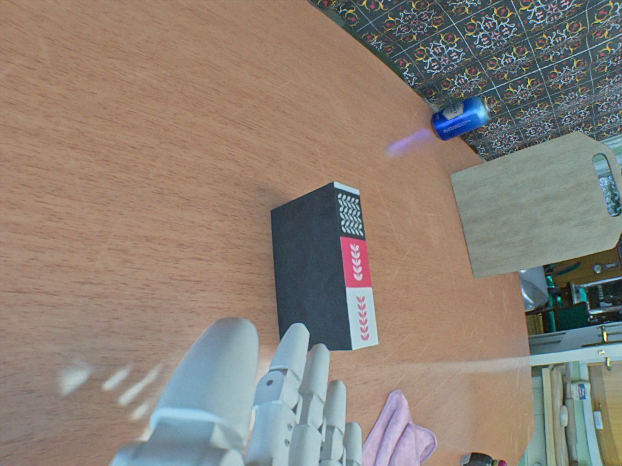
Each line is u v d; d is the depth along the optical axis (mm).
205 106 267
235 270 254
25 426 127
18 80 157
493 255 619
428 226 536
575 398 1537
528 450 1275
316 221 254
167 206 224
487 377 605
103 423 155
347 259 236
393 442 319
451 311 530
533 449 1260
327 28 463
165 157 230
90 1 199
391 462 309
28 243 149
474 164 888
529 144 922
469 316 588
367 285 246
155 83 234
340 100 431
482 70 617
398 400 348
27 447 126
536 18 462
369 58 543
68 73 181
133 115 216
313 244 253
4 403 124
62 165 172
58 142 171
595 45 517
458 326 539
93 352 164
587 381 1536
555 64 577
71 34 185
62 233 166
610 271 5767
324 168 368
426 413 406
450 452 435
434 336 466
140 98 222
